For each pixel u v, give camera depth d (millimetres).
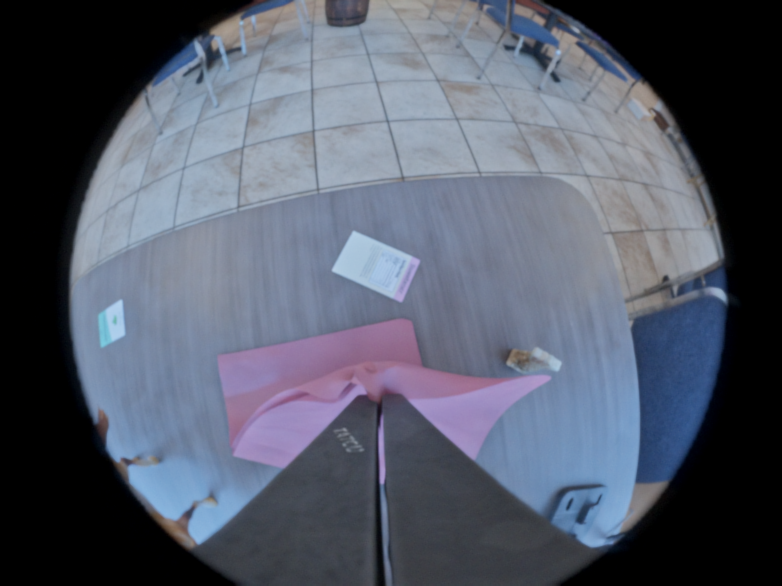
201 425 195
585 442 221
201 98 1161
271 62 1254
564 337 242
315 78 1225
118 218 958
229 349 213
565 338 242
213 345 212
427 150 1158
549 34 943
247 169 1067
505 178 273
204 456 188
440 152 1162
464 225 255
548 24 1083
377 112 1188
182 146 1074
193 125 1108
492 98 1298
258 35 1360
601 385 235
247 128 1118
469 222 257
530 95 1357
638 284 1139
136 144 1065
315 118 1154
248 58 1266
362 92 1217
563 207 274
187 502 171
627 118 1536
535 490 208
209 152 1074
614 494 208
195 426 194
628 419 230
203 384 203
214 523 171
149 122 1109
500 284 246
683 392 319
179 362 204
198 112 1132
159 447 181
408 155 1142
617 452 221
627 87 1832
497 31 1590
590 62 1774
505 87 1343
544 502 205
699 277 516
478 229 256
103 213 952
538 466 214
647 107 1818
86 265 873
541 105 1344
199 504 161
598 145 1334
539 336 240
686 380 317
